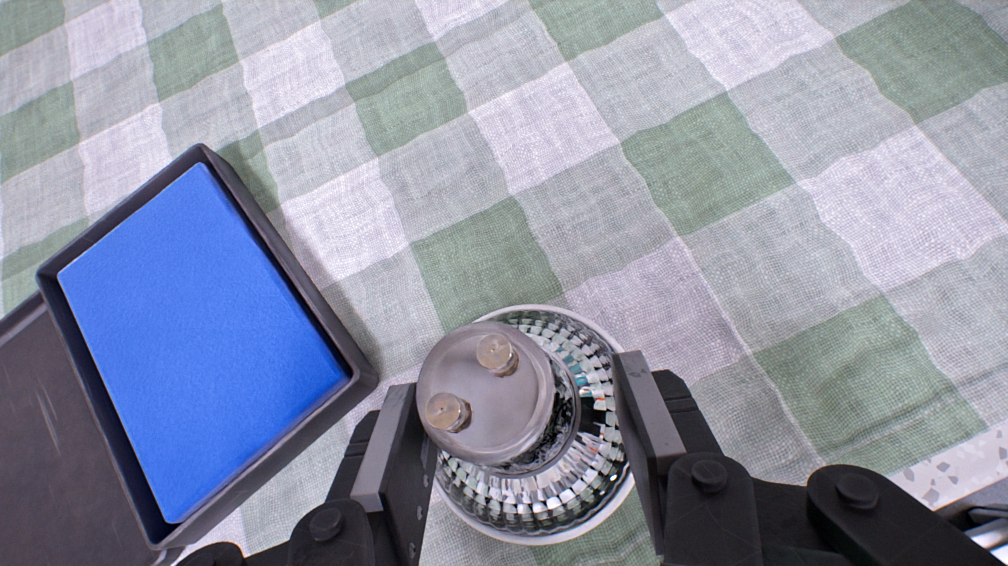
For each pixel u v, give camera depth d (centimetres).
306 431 15.3
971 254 14.7
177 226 18.5
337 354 16.4
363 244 18.5
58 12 26.5
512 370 10.0
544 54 19.7
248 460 15.4
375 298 17.8
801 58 17.7
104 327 17.7
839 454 13.7
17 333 19.7
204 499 15.4
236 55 23.0
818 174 16.2
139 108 23.1
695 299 15.7
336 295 18.1
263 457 14.9
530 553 14.3
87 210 21.7
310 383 15.6
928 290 14.6
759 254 15.8
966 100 16.1
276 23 23.2
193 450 15.6
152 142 22.2
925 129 16.1
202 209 18.6
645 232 16.7
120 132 22.8
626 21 19.5
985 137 15.6
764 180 16.5
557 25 20.0
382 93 20.6
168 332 17.2
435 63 20.6
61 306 18.6
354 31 22.1
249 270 17.4
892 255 15.1
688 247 16.2
